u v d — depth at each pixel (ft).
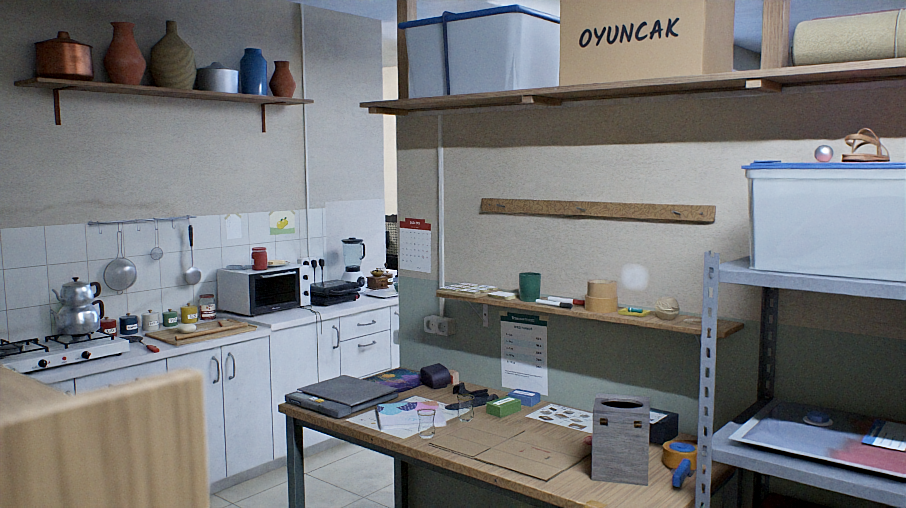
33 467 1.448
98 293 11.759
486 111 9.149
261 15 15.045
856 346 6.766
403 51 9.983
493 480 6.876
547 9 13.851
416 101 8.964
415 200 10.065
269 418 13.575
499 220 9.198
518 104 8.871
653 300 7.992
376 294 16.071
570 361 8.739
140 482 1.623
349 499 12.776
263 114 15.234
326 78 16.473
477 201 9.389
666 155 7.740
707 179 7.490
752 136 7.169
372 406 8.817
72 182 12.418
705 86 7.176
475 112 9.263
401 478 10.465
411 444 7.615
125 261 13.225
